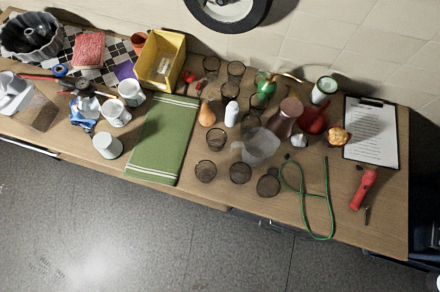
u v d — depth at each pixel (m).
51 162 1.865
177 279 1.572
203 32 1.016
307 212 0.870
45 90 1.057
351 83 1.023
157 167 0.919
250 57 1.065
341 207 0.878
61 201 1.754
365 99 1.034
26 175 1.824
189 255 1.626
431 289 0.427
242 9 0.764
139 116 1.012
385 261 1.623
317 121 0.952
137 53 1.097
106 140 0.859
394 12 0.717
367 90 1.031
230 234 1.679
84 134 0.979
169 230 1.685
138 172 0.909
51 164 1.859
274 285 1.564
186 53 1.142
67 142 0.965
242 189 0.900
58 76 1.079
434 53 0.794
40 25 1.159
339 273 1.593
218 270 1.594
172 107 1.019
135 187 1.797
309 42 0.903
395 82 0.948
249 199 0.886
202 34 1.028
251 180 0.913
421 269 1.482
